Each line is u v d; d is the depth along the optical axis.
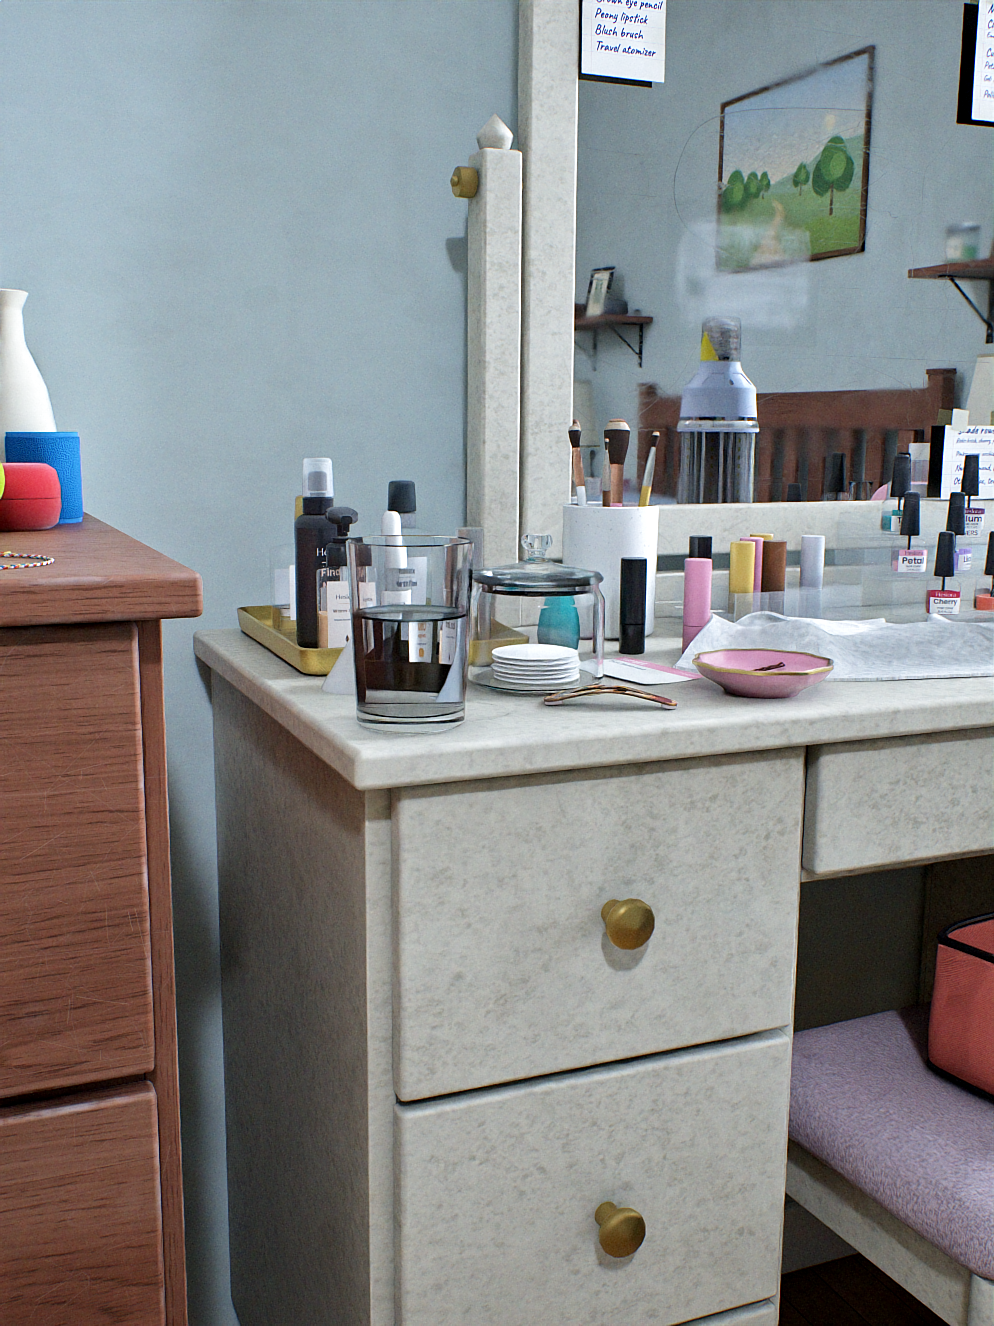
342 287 1.140
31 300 1.047
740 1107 0.869
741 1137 0.873
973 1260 0.852
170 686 1.140
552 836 0.781
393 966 0.768
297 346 1.133
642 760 0.780
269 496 1.145
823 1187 1.013
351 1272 0.842
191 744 1.155
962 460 1.308
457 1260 0.804
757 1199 0.887
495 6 1.150
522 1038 0.796
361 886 0.768
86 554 0.723
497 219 1.081
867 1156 0.938
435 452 1.196
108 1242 0.696
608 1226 0.812
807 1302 1.461
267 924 0.999
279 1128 1.006
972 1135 0.933
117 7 1.036
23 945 0.653
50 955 0.659
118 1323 0.705
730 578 1.113
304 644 1.006
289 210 1.112
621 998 0.819
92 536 0.835
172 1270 0.732
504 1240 0.815
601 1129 0.829
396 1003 0.768
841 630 1.108
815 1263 1.524
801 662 0.903
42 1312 0.688
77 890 0.659
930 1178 0.894
